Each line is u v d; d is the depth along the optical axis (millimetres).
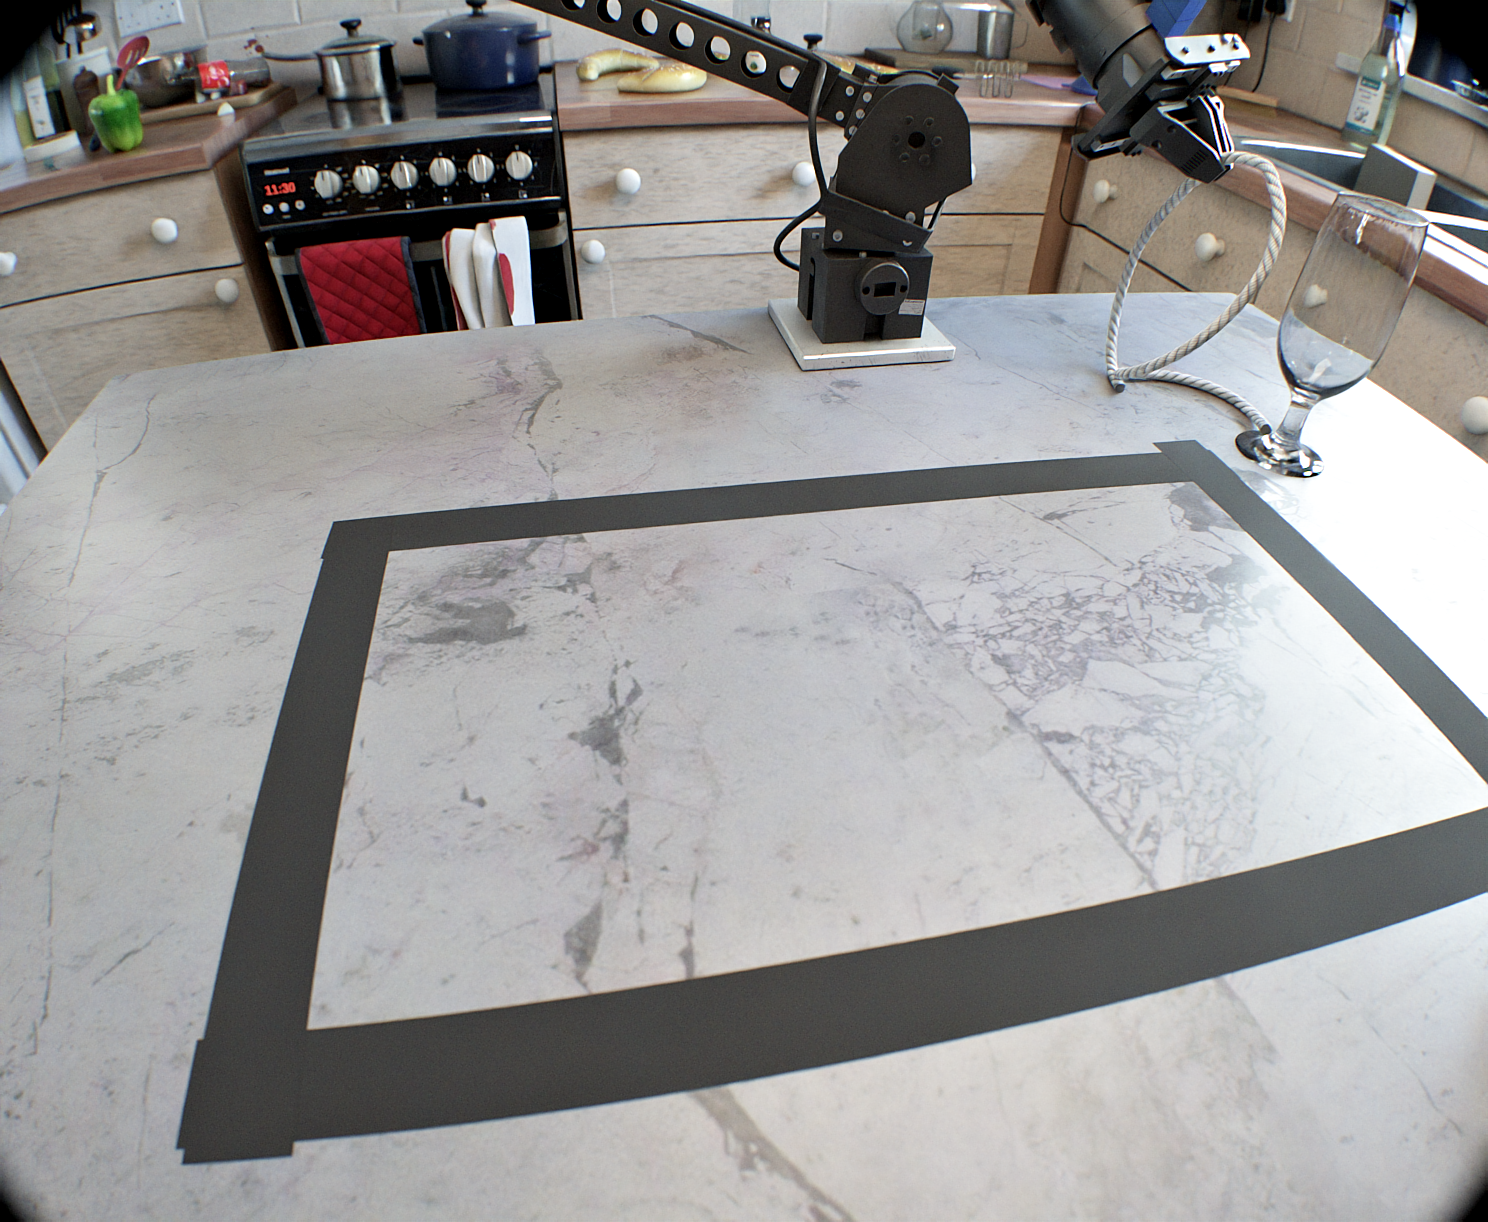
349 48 1319
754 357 643
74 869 298
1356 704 371
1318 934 284
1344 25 1290
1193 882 302
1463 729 358
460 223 1267
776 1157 234
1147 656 394
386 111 1259
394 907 293
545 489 499
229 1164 225
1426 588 438
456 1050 256
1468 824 317
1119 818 325
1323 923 287
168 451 539
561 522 473
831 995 272
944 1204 224
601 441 543
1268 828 320
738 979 276
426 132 1168
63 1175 215
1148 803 330
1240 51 469
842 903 297
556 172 1237
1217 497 502
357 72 1350
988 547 459
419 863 307
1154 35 463
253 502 490
